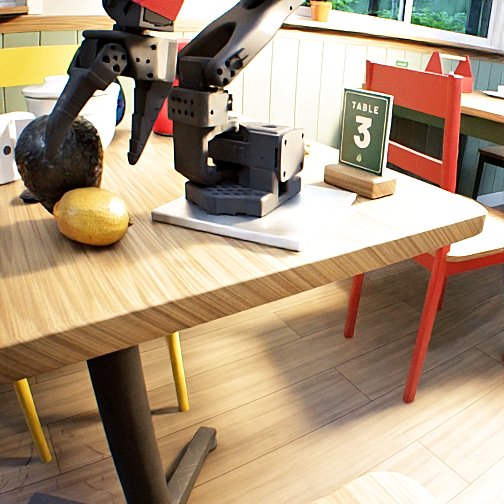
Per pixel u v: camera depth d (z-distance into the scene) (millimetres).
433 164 1098
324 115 1943
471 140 2695
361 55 1965
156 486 687
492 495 1022
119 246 338
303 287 365
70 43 1198
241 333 1476
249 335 1473
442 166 1064
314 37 1777
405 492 504
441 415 1256
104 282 288
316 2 1703
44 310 248
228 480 962
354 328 1534
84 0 1184
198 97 362
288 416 1176
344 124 539
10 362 217
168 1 293
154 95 333
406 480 520
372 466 1064
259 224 389
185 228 385
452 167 1056
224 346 1401
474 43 2510
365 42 1952
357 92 517
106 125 517
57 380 1122
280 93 1766
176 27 1407
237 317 1555
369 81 1239
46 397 1056
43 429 960
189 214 389
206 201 392
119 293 280
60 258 306
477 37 2567
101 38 281
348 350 1476
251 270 334
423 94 1063
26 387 815
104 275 296
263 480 980
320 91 1888
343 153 550
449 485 1038
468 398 1334
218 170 421
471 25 3525
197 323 305
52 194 316
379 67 1195
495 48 2650
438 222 478
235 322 1527
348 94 526
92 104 486
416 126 2346
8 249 304
